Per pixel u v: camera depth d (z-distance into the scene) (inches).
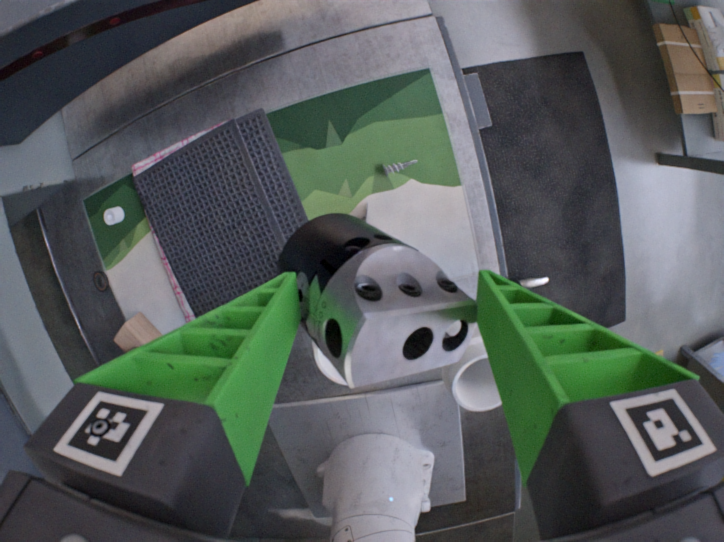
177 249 17.30
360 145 15.82
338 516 16.11
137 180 16.11
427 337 4.64
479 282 4.69
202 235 17.00
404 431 20.25
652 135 44.76
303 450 21.18
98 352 20.59
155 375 3.07
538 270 53.38
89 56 9.28
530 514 72.75
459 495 22.03
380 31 14.18
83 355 20.84
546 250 52.31
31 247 18.54
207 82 15.25
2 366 10.17
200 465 2.09
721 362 52.07
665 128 43.95
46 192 15.79
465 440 20.80
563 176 48.57
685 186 46.59
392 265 4.60
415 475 18.61
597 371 2.70
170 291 18.60
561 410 2.21
